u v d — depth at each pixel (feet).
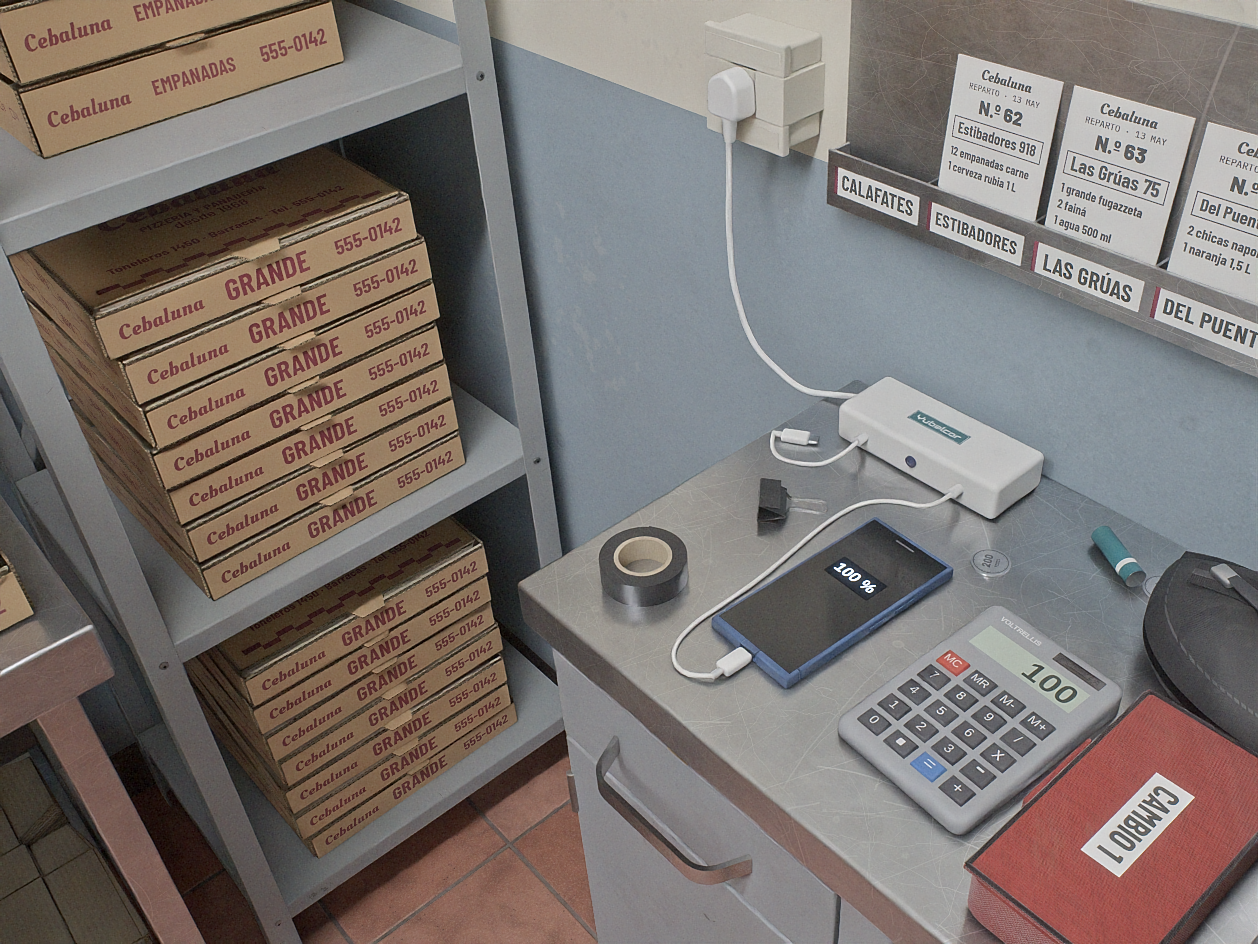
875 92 2.891
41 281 4.002
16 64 3.318
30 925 4.450
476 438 4.968
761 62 2.944
